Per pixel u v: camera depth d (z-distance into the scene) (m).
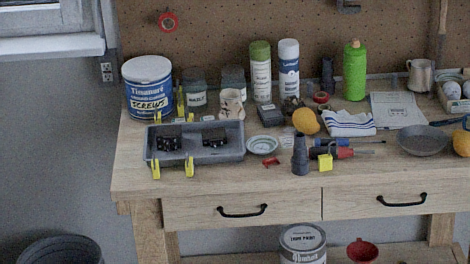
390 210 2.387
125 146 2.464
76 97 2.735
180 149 2.426
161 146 2.424
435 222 3.009
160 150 2.427
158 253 2.461
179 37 2.604
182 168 2.347
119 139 2.500
